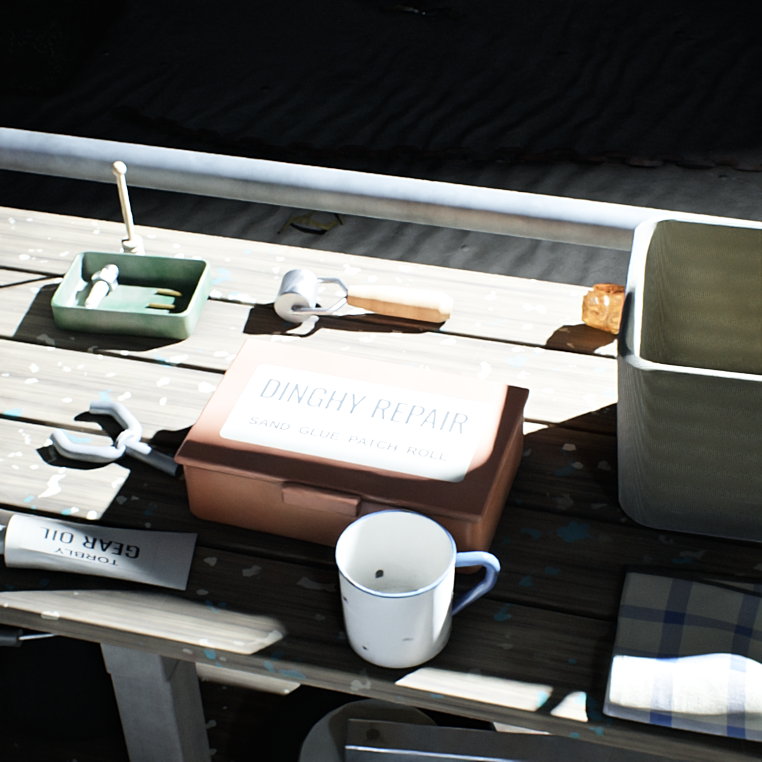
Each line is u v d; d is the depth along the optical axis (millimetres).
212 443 1175
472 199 1469
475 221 1471
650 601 1118
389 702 1464
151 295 1434
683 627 1094
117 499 1229
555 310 1409
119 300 1429
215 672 1578
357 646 1089
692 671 1045
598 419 1291
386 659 1080
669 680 1044
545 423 1293
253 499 1171
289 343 1380
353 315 1410
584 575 1154
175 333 1379
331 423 1190
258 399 1214
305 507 1159
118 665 1168
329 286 1446
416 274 1458
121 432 1292
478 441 1170
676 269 1242
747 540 1176
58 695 1452
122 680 1188
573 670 1084
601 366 1345
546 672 1083
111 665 1171
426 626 1064
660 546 1175
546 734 1509
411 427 1184
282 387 1225
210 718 1533
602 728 1048
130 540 1172
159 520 1209
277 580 1157
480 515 1109
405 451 1163
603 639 1105
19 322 1413
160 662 1153
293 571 1164
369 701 1465
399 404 1206
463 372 1343
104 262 1452
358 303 1389
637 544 1177
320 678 1096
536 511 1208
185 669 1208
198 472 1170
